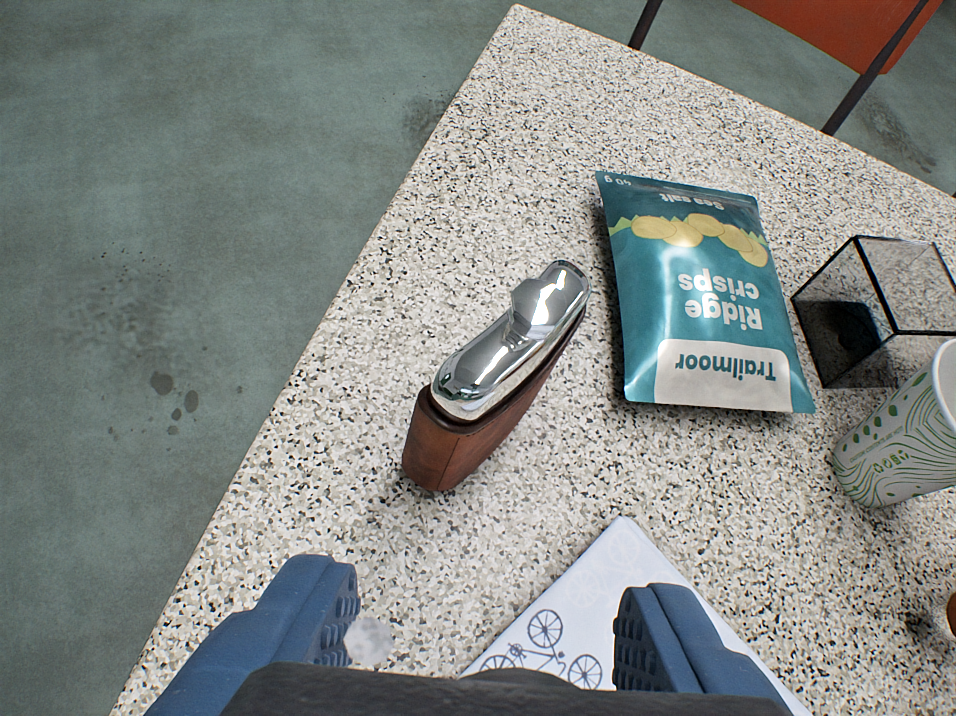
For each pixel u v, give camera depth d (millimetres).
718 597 363
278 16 1669
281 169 1411
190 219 1307
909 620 375
